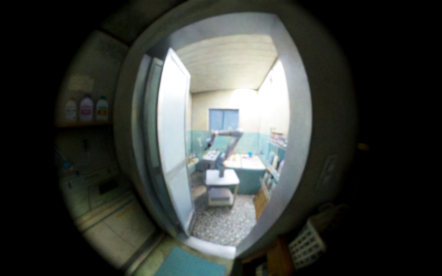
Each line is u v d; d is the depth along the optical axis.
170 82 0.377
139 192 0.422
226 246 0.422
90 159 0.245
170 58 0.310
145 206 0.462
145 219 0.384
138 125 0.346
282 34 0.091
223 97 1.851
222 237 0.541
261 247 0.185
